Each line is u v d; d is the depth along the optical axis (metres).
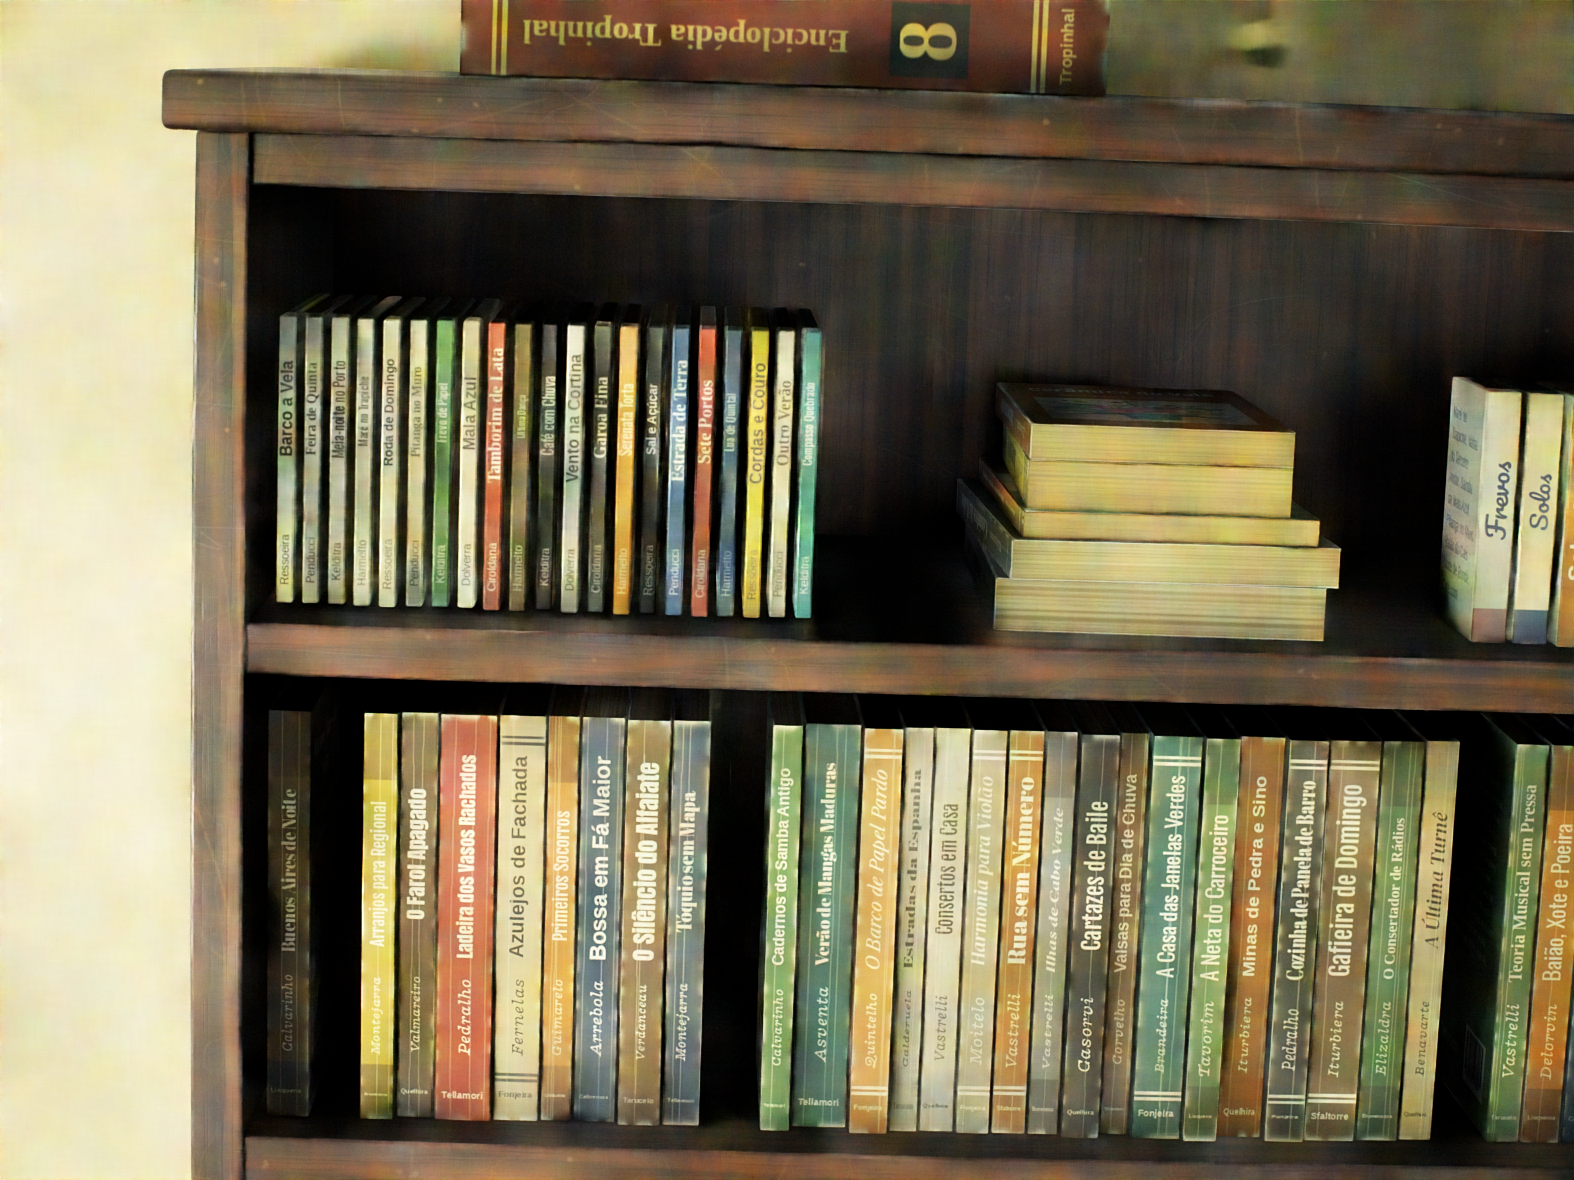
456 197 1.625
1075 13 1.374
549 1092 1.418
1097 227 1.635
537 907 1.403
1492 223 1.332
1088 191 1.326
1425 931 1.417
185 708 1.689
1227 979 1.418
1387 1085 1.426
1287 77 1.650
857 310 1.639
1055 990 1.415
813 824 1.403
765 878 1.446
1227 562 1.388
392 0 1.633
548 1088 1.418
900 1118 1.422
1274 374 1.650
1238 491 1.391
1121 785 1.403
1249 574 1.389
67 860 1.701
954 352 1.644
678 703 1.429
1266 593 1.390
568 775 1.395
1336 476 1.659
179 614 1.681
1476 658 1.365
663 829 1.397
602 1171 1.388
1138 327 1.644
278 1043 1.406
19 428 1.663
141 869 1.702
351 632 1.348
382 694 1.426
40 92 1.635
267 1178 1.385
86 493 1.669
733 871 1.685
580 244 1.630
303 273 1.506
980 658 1.356
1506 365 1.652
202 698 1.347
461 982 1.406
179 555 1.676
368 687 1.664
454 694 1.431
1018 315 1.641
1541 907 1.415
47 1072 1.719
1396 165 1.309
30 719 1.688
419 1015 1.410
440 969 1.404
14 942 1.707
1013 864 1.405
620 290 1.634
